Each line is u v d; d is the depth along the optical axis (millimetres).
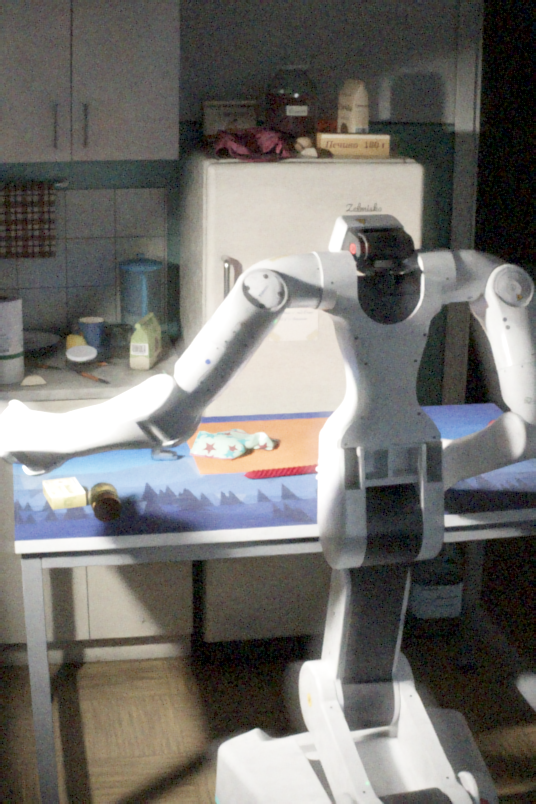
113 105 3363
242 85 3717
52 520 2547
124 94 3361
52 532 2487
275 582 3510
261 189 3182
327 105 3787
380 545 2226
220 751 2503
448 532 2643
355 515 2203
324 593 3552
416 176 3255
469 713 3336
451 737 2545
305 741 2628
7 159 3346
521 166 6098
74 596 3453
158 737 3197
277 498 2695
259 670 3560
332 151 3368
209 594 3486
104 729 3225
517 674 3122
